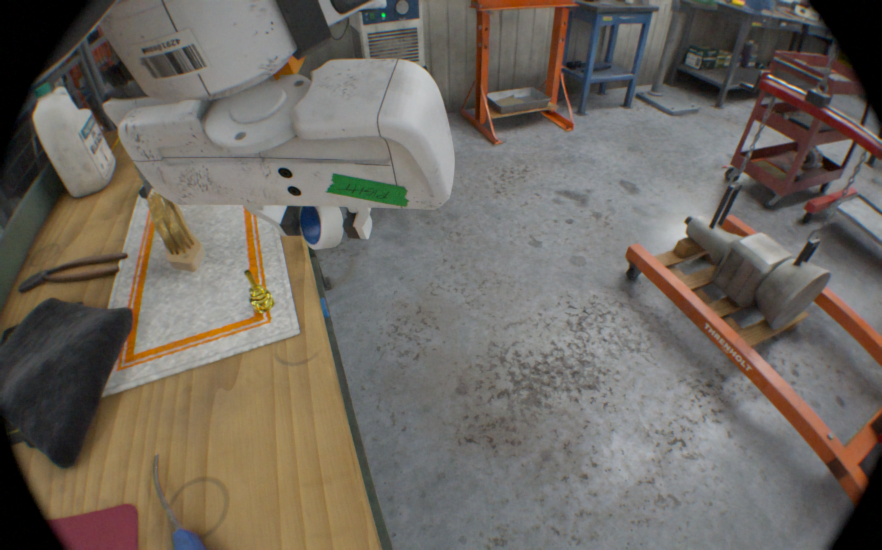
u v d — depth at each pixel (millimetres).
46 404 446
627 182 2557
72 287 665
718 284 1698
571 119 3100
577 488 1250
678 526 1145
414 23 2393
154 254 718
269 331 580
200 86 148
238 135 196
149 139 209
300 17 149
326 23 157
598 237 2156
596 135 3062
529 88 3262
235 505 411
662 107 3422
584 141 2986
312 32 157
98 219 823
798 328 1670
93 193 911
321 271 1858
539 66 3422
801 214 2305
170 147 218
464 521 1192
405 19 2358
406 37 2432
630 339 1666
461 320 1763
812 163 2402
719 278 1685
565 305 1811
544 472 1292
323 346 563
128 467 436
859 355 1542
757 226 2213
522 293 1871
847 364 1515
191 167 228
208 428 475
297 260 697
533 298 1847
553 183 2559
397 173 216
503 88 3448
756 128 3235
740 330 1569
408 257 2075
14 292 661
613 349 1633
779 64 1955
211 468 439
